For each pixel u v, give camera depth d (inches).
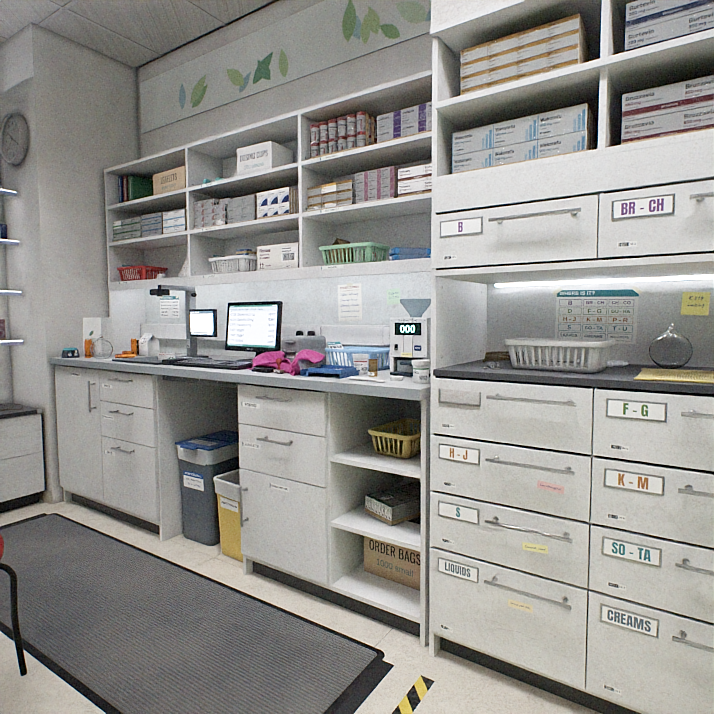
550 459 56.20
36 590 83.32
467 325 72.99
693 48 47.99
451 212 66.90
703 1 47.79
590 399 53.53
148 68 134.34
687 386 48.60
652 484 50.62
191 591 82.84
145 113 135.79
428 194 79.28
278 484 81.56
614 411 52.18
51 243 120.55
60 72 120.95
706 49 48.18
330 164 92.73
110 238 131.07
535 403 56.77
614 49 55.30
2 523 111.28
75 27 117.60
